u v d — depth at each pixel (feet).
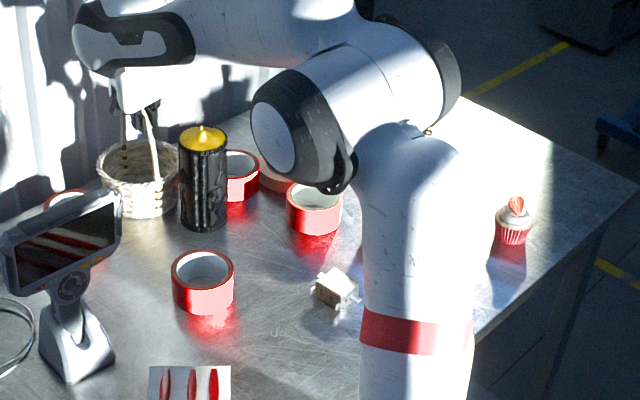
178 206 4.704
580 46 14.064
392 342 2.627
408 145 2.468
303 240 4.532
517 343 8.154
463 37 13.945
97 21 3.213
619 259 9.336
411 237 2.453
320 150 2.384
